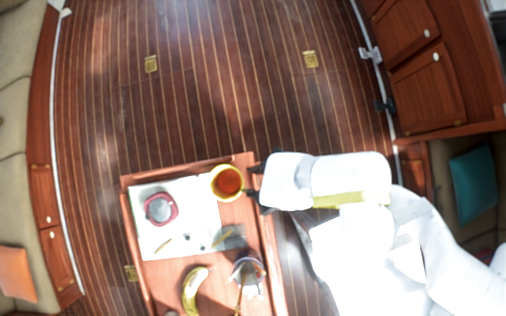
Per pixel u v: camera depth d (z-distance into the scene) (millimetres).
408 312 542
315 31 1511
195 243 786
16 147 1151
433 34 848
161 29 1534
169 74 1533
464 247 1090
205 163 757
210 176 666
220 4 1524
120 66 1541
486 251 1059
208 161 757
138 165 1539
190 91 1530
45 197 1401
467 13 621
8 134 1139
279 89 1518
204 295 788
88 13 1548
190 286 754
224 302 787
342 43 1508
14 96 1141
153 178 791
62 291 1345
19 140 1162
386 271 739
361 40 1504
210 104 1528
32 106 1337
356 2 1475
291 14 1514
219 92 1526
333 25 1508
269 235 801
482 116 717
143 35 1537
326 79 1511
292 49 1515
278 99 1518
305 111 1515
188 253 787
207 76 1528
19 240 1138
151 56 1535
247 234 785
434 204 1118
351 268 835
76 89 1549
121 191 811
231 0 1523
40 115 1432
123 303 1546
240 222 785
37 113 1397
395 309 830
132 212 793
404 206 412
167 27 1533
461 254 304
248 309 785
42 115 1456
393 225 386
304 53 1513
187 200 754
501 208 1030
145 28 1537
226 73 1525
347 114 1509
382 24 1252
